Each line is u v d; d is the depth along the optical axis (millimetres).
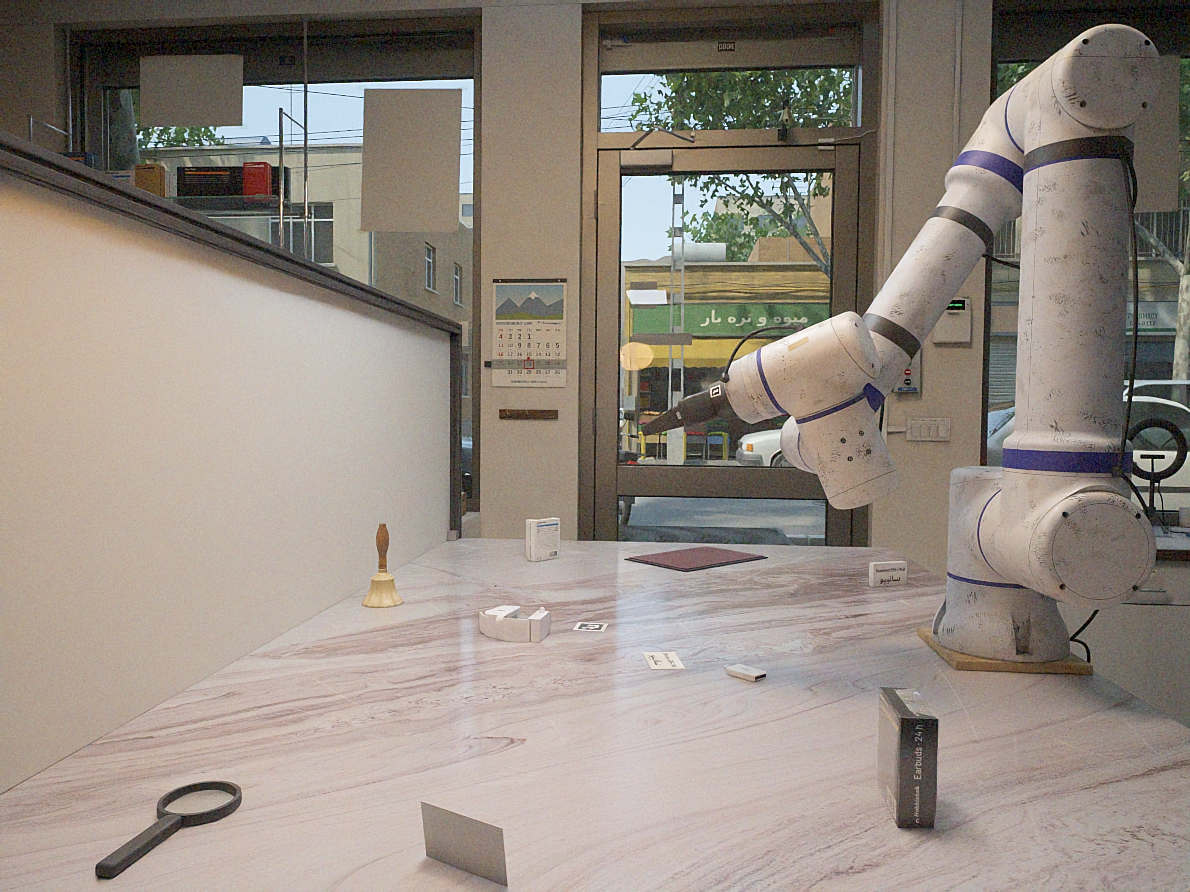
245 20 3474
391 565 1992
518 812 804
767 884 685
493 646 1370
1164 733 1019
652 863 715
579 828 774
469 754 938
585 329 3420
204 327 1182
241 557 1293
